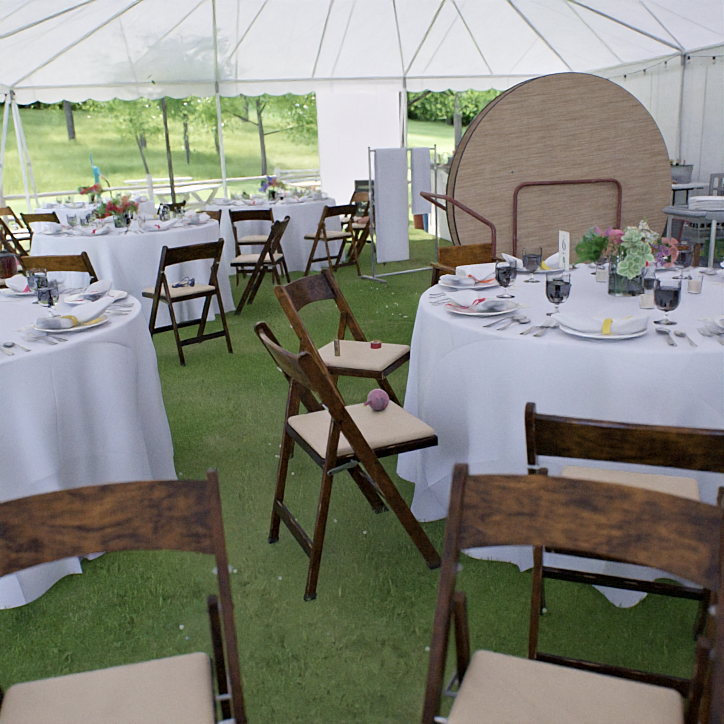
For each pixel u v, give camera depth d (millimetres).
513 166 4424
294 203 8089
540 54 11530
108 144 35956
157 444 2817
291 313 2984
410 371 2824
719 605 1050
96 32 9469
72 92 10863
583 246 2645
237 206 8004
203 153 32086
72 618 2121
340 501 2811
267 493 2900
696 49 9204
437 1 9604
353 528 2606
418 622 2072
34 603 2222
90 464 2397
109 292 3024
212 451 3333
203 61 10592
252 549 2492
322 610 2144
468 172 4375
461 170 4363
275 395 4070
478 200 4435
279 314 6100
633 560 1140
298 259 8184
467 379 2343
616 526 1161
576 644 1950
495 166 4401
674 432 1397
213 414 3797
